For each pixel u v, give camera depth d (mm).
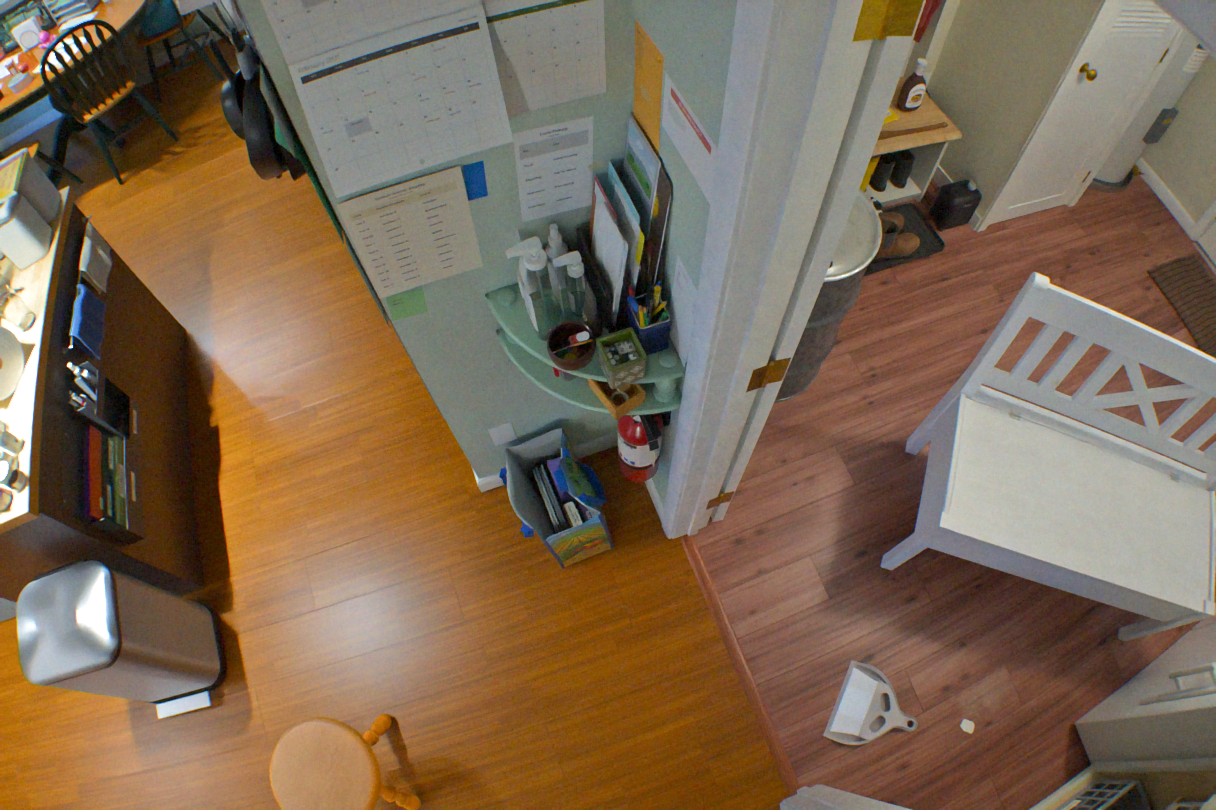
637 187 1156
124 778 1760
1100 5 1655
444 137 918
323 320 2564
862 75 694
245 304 2608
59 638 1370
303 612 2062
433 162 937
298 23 719
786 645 2032
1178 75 2217
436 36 815
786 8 549
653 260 1203
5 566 1429
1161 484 1751
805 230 894
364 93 832
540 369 1463
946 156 2775
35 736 1782
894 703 1915
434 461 2303
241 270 2691
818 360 2221
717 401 1308
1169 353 1464
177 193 2936
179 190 2945
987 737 1872
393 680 1976
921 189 2777
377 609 2075
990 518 1720
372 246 1138
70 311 1673
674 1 760
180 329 2501
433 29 807
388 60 814
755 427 1529
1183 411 1580
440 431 2352
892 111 2445
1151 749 1473
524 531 1883
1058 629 2016
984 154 2532
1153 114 2455
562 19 880
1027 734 1866
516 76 943
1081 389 1702
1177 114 2636
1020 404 1874
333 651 2010
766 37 581
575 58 951
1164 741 1417
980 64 2325
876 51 649
